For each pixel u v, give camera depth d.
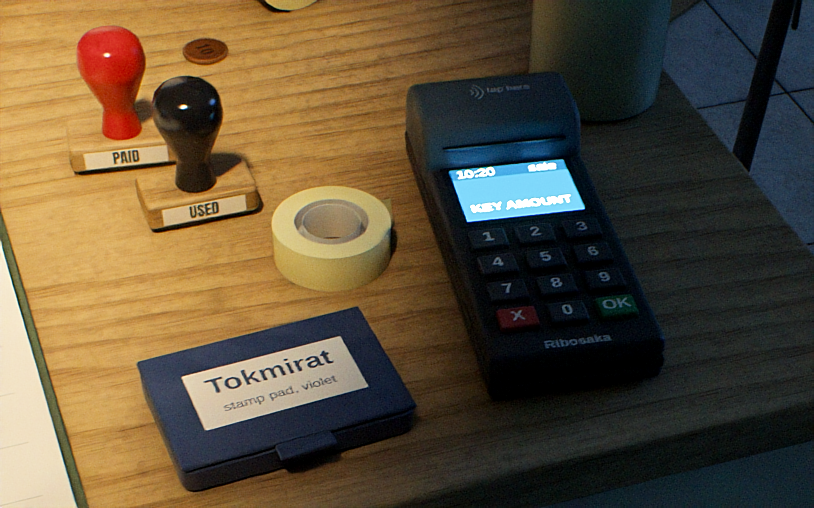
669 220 0.737
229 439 0.601
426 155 0.713
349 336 0.646
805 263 0.719
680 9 2.337
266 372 0.628
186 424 0.606
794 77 2.230
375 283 0.696
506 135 0.716
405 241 0.718
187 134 0.679
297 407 0.615
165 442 0.613
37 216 0.721
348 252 0.680
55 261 0.698
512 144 0.717
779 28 1.110
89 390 0.641
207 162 0.705
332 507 0.601
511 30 0.852
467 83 0.729
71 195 0.733
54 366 0.650
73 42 0.826
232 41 0.833
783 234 0.733
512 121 0.715
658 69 0.789
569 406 0.646
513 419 0.639
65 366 0.651
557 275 0.661
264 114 0.786
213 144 0.697
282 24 0.847
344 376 0.628
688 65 2.241
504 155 0.720
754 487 0.708
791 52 2.277
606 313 0.645
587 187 0.711
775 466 0.702
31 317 0.668
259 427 0.606
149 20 0.845
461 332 0.675
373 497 0.605
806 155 2.094
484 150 0.717
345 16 0.856
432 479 0.613
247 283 0.693
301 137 0.773
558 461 0.624
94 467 0.611
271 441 0.601
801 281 0.709
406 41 0.840
